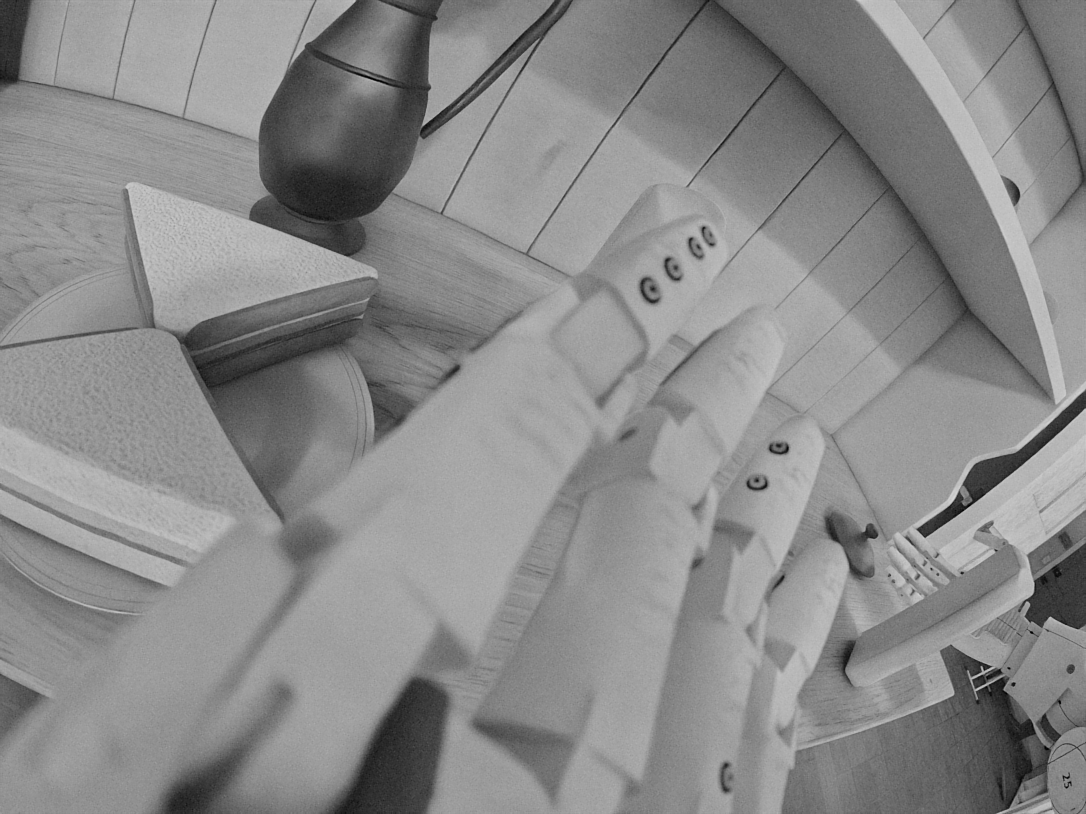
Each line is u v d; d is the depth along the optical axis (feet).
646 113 1.198
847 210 1.411
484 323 1.132
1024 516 2.372
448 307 1.094
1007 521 2.344
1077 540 10.845
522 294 1.339
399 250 1.145
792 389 2.073
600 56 1.067
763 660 0.206
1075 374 1.180
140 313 0.535
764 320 0.241
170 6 0.730
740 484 0.231
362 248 1.063
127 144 0.810
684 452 0.189
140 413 0.348
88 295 0.504
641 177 1.353
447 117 0.904
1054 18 0.547
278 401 0.647
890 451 1.988
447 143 1.239
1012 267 0.845
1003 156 1.136
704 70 1.090
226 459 0.377
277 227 0.889
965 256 1.176
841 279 1.632
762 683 0.195
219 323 0.496
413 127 0.826
